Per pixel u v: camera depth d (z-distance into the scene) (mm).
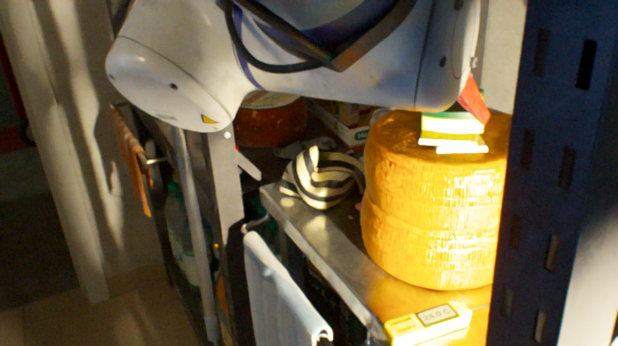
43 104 1665
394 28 285
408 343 620
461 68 357
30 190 2805
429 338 629
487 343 356
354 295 708
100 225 1909
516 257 311
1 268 2234
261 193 965
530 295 308
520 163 290
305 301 784
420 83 324
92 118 1756
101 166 1830
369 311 680
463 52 354
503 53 1093
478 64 1127
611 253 287
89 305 2004
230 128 930
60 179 1774
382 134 712
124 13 1627
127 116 1803
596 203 263
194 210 976
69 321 1936
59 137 1723
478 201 633
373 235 729
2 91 3520
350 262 765
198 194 1135
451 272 680
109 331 1881
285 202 917
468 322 644
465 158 639
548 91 262
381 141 692
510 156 295
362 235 782
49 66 1643
